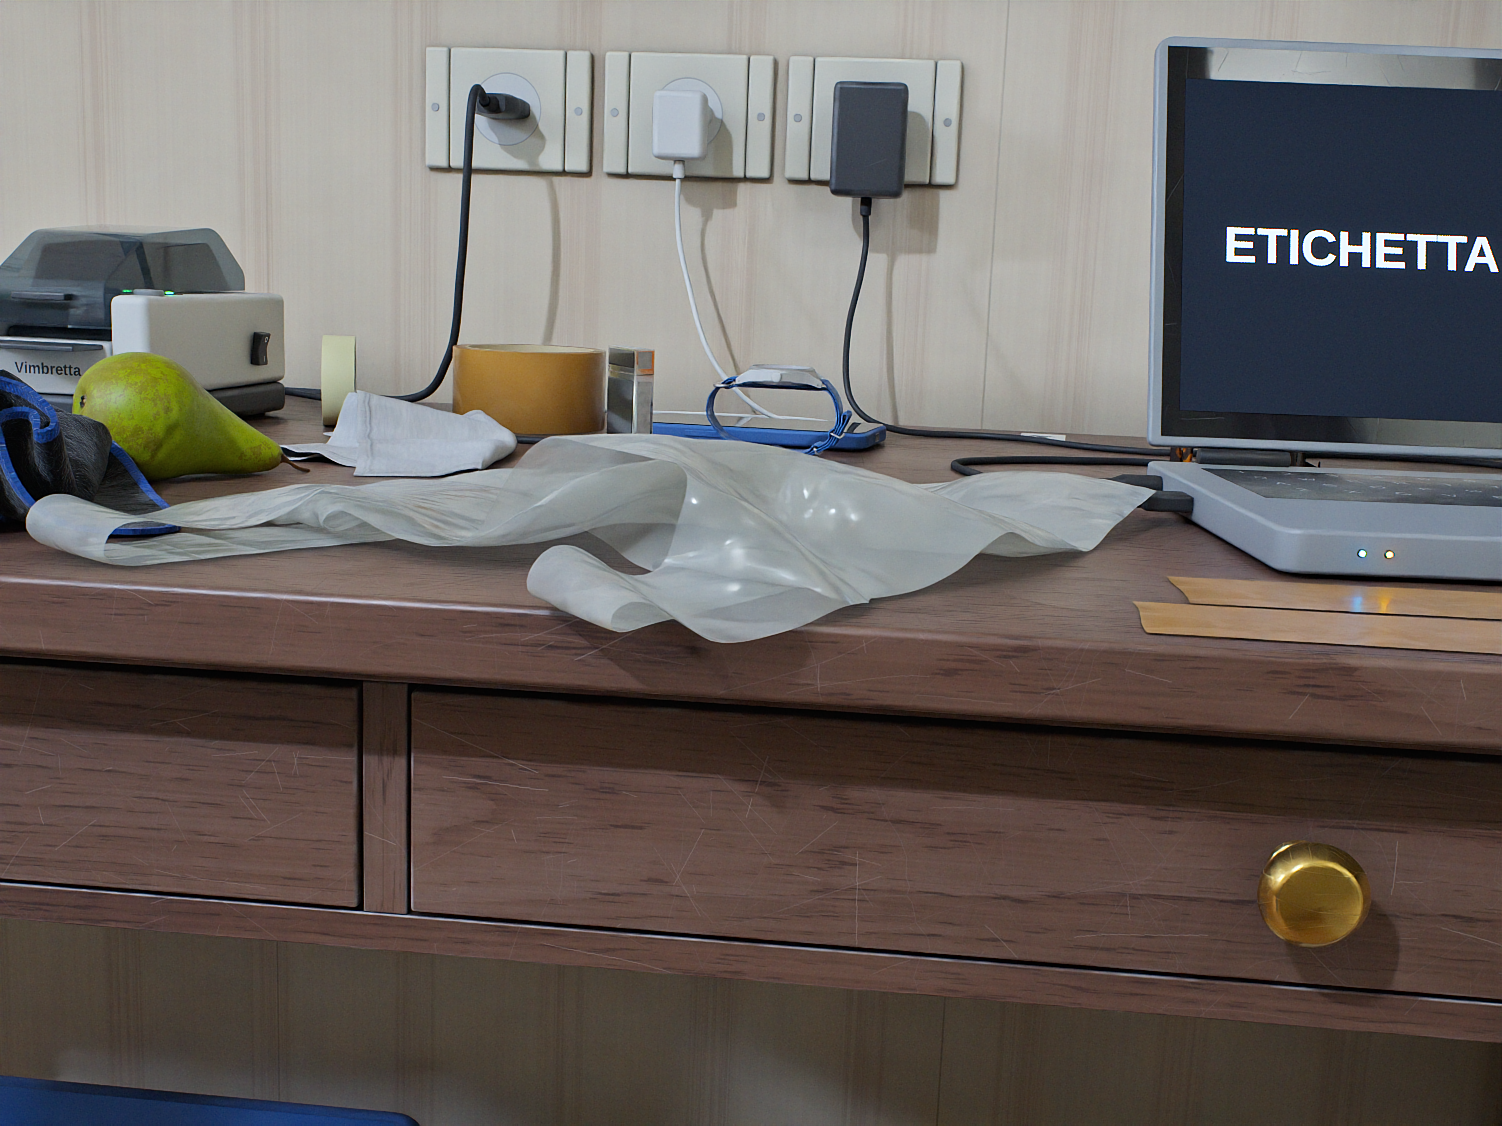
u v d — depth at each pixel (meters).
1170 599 0.567
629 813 0.563
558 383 1.019
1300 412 0.823
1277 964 0.547
